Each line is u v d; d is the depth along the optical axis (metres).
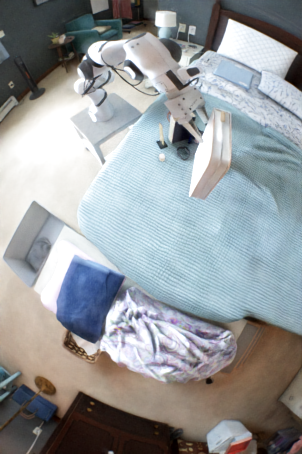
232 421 1.046
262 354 1.258
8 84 1.481
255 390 1.161
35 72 1.752
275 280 0.777
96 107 1.044
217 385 1.208
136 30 2.319
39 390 1.059
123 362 0.577
